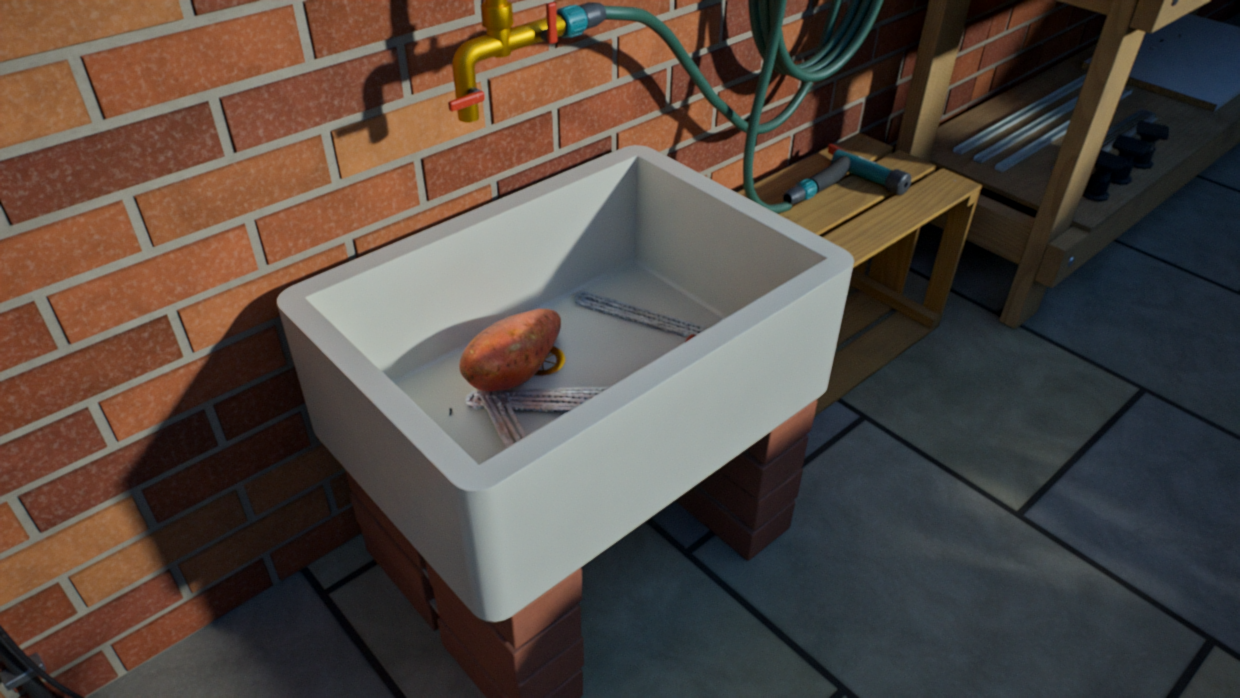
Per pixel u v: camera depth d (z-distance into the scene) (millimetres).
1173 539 1451
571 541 1002
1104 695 1245
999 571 1401
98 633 1186
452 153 1192
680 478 1105
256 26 943
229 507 1231
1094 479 1548
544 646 1090
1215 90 2182
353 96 1056
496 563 925
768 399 1163
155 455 1112
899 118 1956
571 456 919
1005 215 1795
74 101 862
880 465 1568
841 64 1523
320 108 1035
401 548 1255
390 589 1366
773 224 1210
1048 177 1887
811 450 1594
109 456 1071
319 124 1044
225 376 1125
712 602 1354
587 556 1043
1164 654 1293
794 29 1556
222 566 1274
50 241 908
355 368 981
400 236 1201
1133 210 1877
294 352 1099
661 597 1360
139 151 924
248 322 1110
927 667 1275
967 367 1769
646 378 972
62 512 1065
